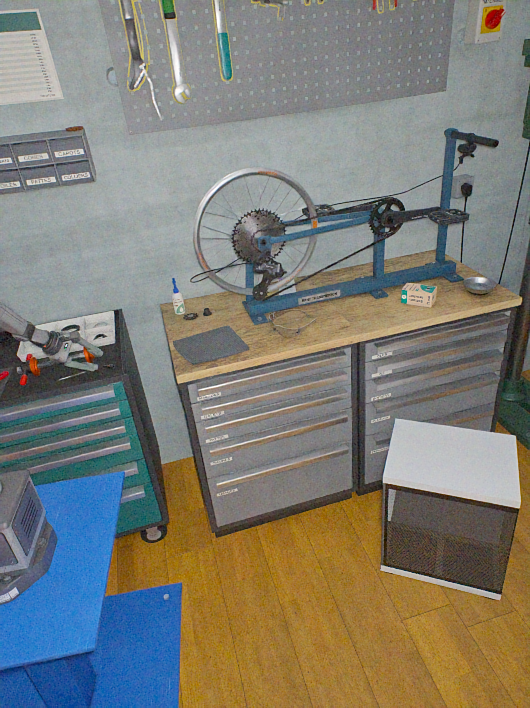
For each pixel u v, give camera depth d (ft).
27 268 5.909
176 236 6.196
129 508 6.024
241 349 5.333
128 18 4.977
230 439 5.686
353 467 6.452
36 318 6.212
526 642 5.209
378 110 6.148
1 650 3.506
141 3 4.995
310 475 6.308
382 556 5.808
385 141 6.352
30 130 5.281
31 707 5.073
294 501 6.452
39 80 5.094
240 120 5.725
